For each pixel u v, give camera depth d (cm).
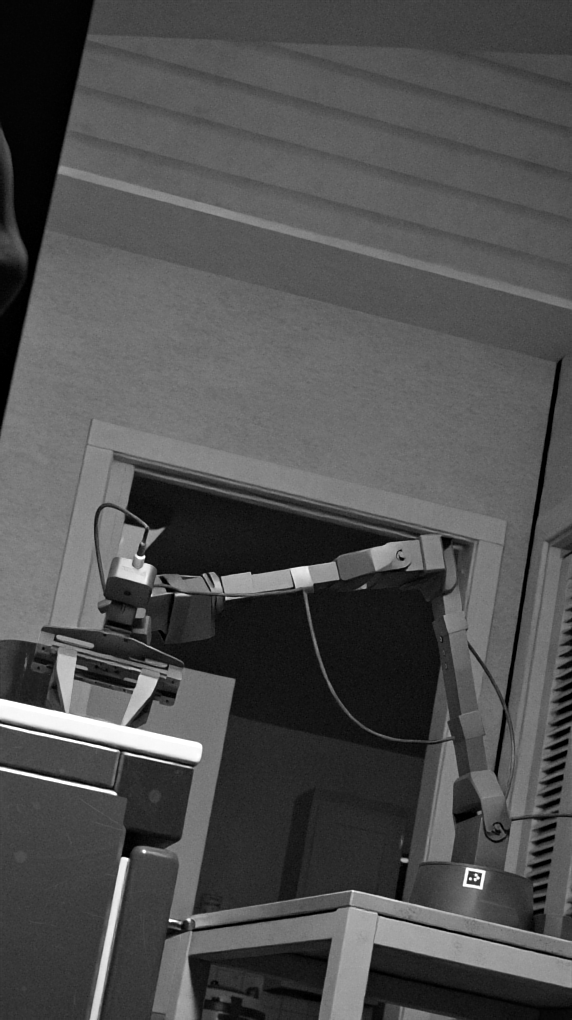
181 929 245.5
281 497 578.0
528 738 560.3
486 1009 290.9
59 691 251.5
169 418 574.1
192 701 626.8
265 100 593.9
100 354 573.6
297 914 251.6
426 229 596.6
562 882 520.4
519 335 588.8
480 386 595.2
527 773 558.3
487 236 600.2
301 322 587.6
